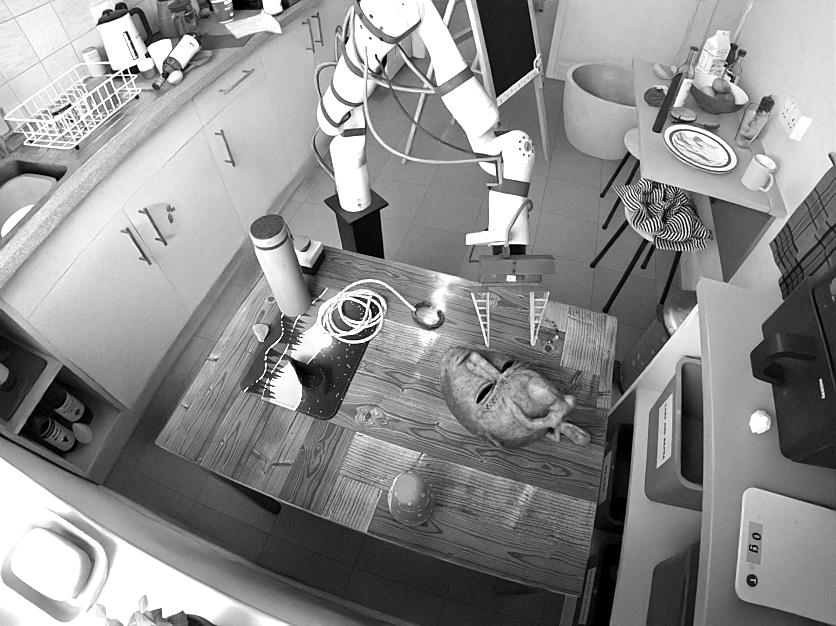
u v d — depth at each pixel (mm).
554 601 1241
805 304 597
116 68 1367
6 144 1118
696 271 1842
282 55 1781
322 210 2260
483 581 1284
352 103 882
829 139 991
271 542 1349
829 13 1033
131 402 1448
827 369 518
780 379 615
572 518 735
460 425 840
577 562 691
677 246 1489
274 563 1310
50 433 1218
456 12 4014
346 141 1089
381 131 2687
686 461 1037
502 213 759
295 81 1944
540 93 2237
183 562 657
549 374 902
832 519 524
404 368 912
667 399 992
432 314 990
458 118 732
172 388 1670
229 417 847
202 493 1434
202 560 821
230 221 1787
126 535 623
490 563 695
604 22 2702
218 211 1693
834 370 509
